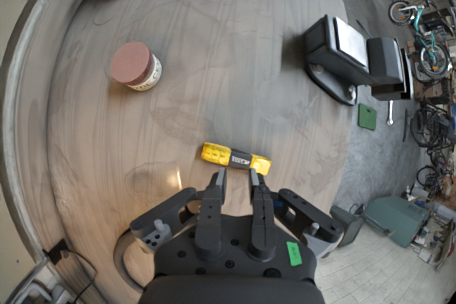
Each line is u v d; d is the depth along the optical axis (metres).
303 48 0.206
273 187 0.236
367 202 1.443
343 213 1.135
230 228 0.079
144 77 0.158
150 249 0.068
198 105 0.207
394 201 1.207
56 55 0.151
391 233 0.829
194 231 0.077
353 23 1.054
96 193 0.209
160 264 0.054
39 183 0.155
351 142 1.253
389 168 1.425
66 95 0.176
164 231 0.082
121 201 0.216
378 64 0.133
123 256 0.234
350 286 0.537
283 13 0.193
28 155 0.128
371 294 0.373
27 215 0.112
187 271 0.052
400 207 1.004
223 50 0.197
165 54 0.190
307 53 0.200
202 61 0.197
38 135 0.154
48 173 0.185
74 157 0.195
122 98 0.193
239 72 0.204
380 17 1.053
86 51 0.169
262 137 0.222
